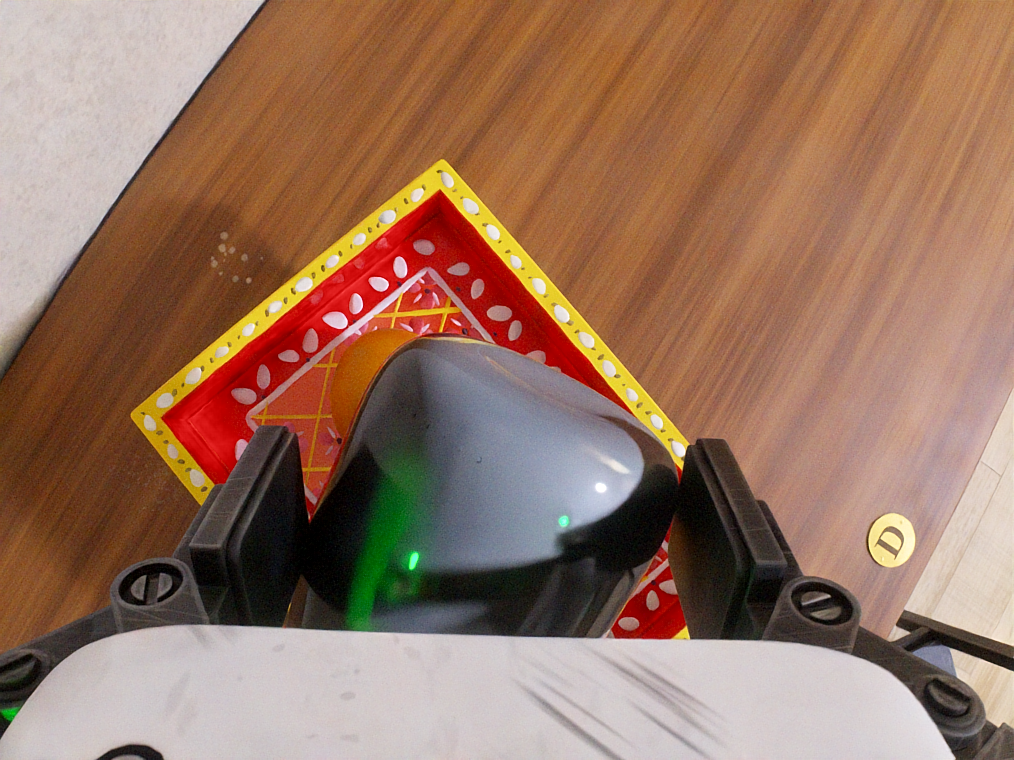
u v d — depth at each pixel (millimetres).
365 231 265
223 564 107
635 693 70
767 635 96
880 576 378
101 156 344
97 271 368
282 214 376
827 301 390
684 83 396
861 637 102
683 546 140
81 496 358
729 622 113
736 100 397
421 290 290
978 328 394
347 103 384
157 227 372
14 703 86
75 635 98
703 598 125
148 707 66
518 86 390
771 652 75
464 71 389
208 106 379
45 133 299
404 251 291
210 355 258
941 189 400
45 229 336
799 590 106
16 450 357
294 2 387
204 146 377
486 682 71
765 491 378
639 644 76
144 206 372
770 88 399
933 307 394
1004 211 402
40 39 264
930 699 90
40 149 301
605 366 266
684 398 380
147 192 373
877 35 407
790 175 395
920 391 389
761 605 109
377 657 73
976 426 389
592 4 397
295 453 140
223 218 374
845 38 405
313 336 285
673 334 383
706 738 65
